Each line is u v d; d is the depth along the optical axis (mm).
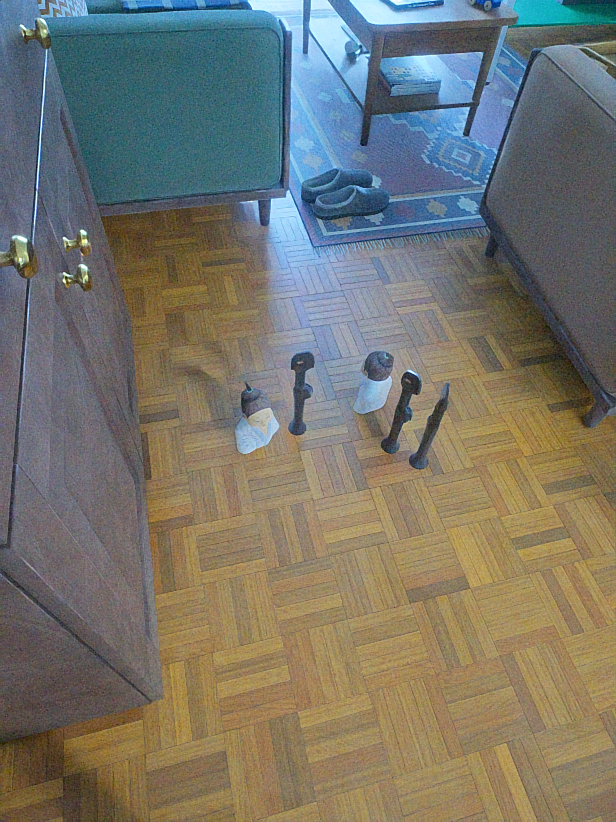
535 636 1032
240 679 965
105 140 1380
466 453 1274
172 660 979
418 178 1973
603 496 1221
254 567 1088
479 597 1072
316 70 2487
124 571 746
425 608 1055
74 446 593
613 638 1036
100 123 1347
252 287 1589
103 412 834
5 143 527
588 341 1202
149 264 1630
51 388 539
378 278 1638
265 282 1605
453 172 2009
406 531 1149
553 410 1362
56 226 693
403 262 1689
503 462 1263
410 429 1308
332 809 859
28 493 421
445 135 2174
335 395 1361
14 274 483
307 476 1218
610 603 1076
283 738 914
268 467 1228
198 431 1278
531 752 918
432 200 1892
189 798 860
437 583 1085
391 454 1263
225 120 1416
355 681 971
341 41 2364
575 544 1148
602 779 899
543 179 1295
